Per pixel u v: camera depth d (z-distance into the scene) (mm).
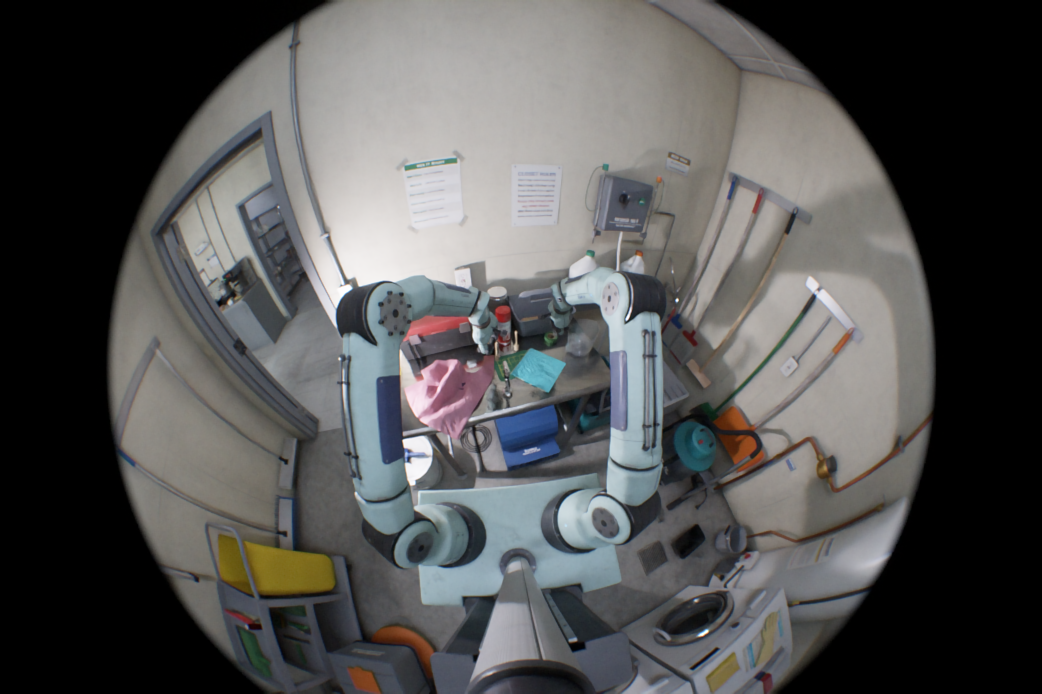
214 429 634
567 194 875
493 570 447
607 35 260
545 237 1022
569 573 442
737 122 511
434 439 1001
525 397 931
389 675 330
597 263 1110
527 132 629
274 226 2474
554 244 1062
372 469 291
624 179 791
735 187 811
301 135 328
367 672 300
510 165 726
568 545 453
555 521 485
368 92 329
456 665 132
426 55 284
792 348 789
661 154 752
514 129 611
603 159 764
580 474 1573
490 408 896
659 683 239
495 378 987
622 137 682
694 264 1378
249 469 864
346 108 341
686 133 646
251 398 1032
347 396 281
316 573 697
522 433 1451
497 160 698
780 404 852
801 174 356
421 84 379
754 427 1041
